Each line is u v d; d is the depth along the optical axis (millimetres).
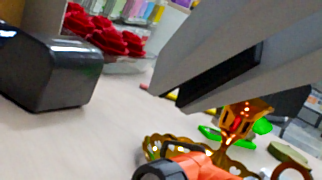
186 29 112
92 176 305
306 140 5332
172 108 553
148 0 2890
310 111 6405
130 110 475
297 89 2978
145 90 579
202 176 271
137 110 486
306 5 77
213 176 269
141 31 2991
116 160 345
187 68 105
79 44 397
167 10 3197
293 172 513
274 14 81
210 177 269
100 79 539
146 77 651
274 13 81
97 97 470
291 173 506
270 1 79
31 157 295
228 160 424
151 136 391
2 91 368
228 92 109
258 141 577
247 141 536
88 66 392
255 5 81
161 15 3128
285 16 81
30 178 271
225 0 93
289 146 580
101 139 371
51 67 348
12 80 363
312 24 92
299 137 5325
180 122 511
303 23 95
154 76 121
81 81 393
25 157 291
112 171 325
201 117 570
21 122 338
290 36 96
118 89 531
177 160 277
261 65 101
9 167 272
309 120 6414
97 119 410
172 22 3182
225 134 355
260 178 405
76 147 337
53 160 303
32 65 354
